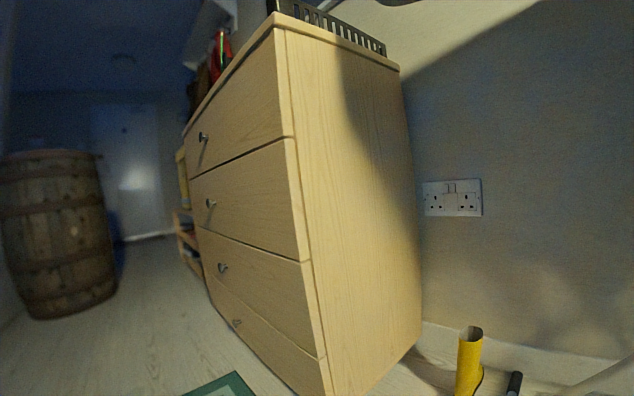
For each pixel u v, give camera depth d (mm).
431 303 593
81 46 1619
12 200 644
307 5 379
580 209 329
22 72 1494
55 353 518
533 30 336
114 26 1580
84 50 1694
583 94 298
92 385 430
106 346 624
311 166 360
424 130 556
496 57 403
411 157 578
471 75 450
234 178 487
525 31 348
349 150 420
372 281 452
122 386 457
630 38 216
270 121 352
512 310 436
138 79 2689
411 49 540
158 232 3231
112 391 429
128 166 2952
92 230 979
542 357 372
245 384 525
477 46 426
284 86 333
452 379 466
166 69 2685
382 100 504
